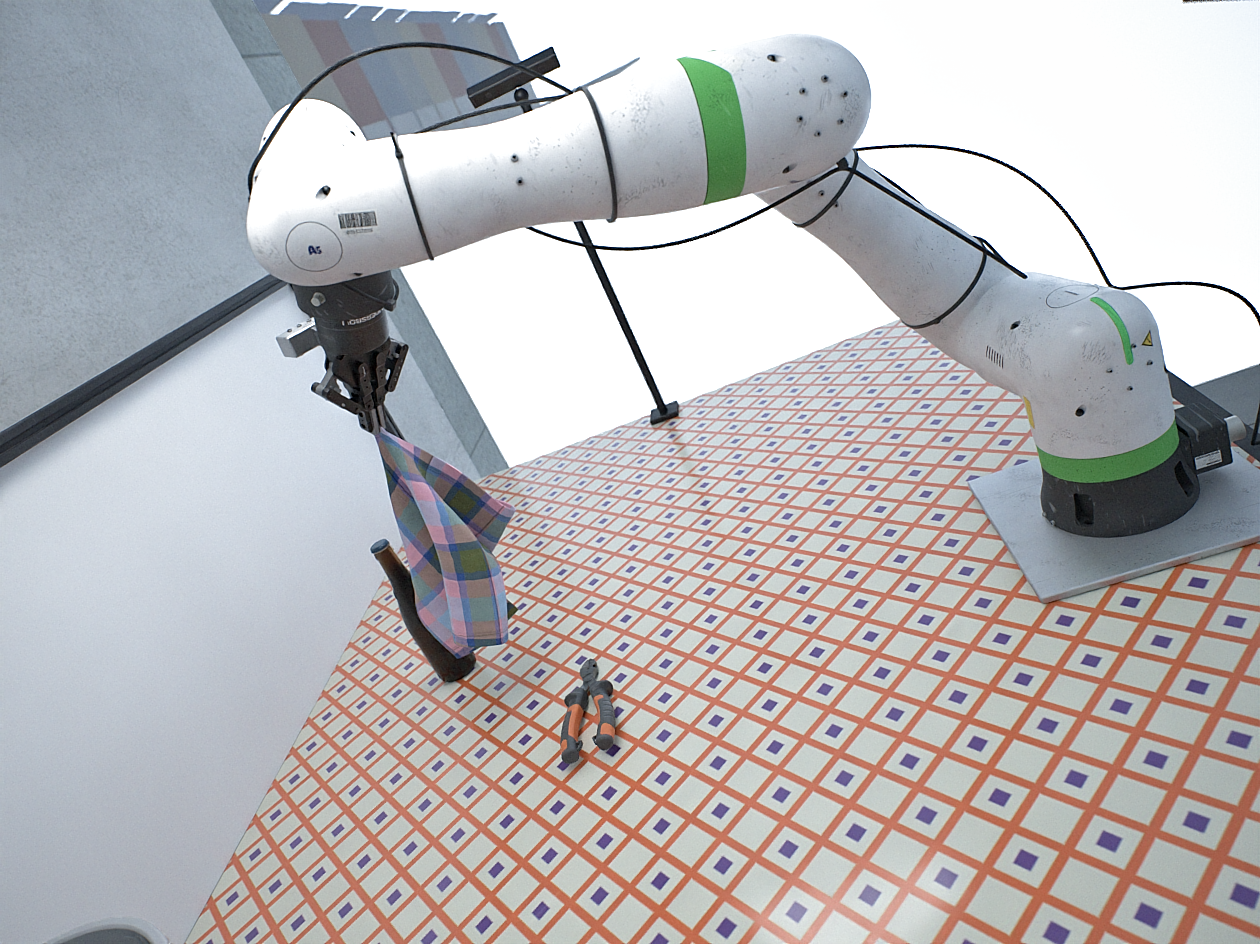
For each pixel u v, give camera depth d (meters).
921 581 1.021
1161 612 0.837
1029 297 0.932
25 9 1.559
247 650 1.279
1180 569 0.873
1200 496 0.935
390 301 0.911
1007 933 0.644
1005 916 0.655
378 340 0.938
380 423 1.030
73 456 1.109
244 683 1.251
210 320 1.428
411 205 0.702
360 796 1.120
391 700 1.291
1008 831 0.712
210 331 1.407
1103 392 0.868
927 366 1.495
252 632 1.302
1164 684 0.768
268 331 1.616
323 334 0.922
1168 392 0.893
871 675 0.925
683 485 1.496
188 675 1.160
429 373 2.635
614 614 1.237
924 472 1.217
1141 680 0.782
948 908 0.678
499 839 0.948
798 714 0.921
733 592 1.161
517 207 0.730
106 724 1.022
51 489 1.062
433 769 1.104
